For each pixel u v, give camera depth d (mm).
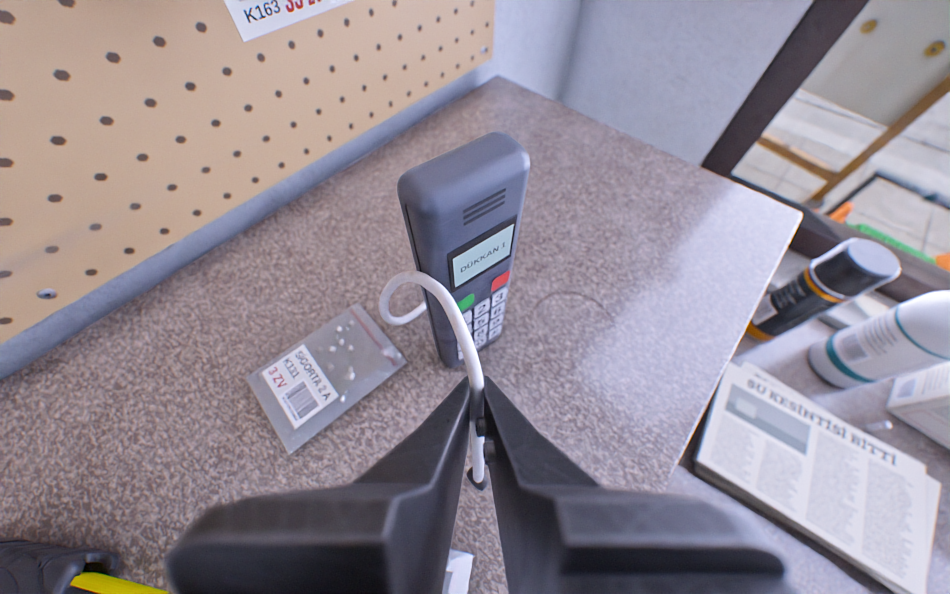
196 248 303
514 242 152
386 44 305
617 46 542
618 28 525
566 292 270
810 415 486
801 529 427
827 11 438
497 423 89
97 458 206
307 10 183
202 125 237
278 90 260
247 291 268
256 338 247
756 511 450
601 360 242
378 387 230
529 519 60
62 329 261
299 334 249
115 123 204
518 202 129
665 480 203
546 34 512
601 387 232
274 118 270
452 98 439
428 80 364
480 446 120
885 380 543
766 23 419
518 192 124
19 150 182
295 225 303
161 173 235
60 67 177
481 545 186
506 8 420
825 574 417
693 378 236
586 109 644
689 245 296
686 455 484
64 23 170
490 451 92
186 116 227
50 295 225
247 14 165
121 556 182
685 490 462
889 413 517
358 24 277
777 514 435
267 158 283
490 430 98
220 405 223
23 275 211
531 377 235
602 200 323
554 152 359
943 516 450
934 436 495
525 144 365
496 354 243
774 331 542
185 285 270
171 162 235
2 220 192
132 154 218
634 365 240
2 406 221
